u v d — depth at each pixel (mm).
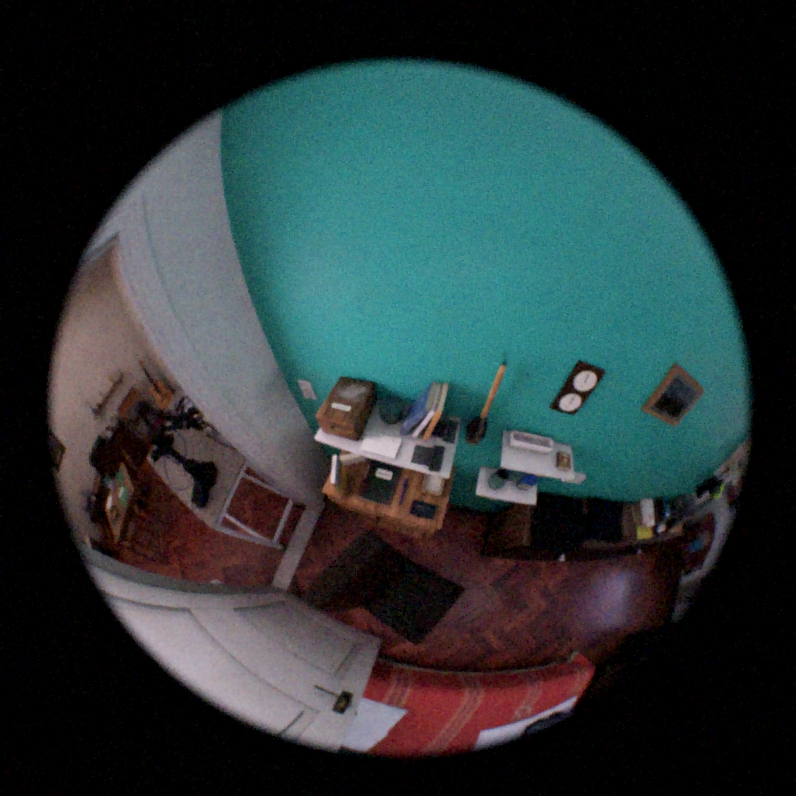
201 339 519
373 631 1067
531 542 903
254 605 705
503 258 386
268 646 415
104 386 1067
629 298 291
